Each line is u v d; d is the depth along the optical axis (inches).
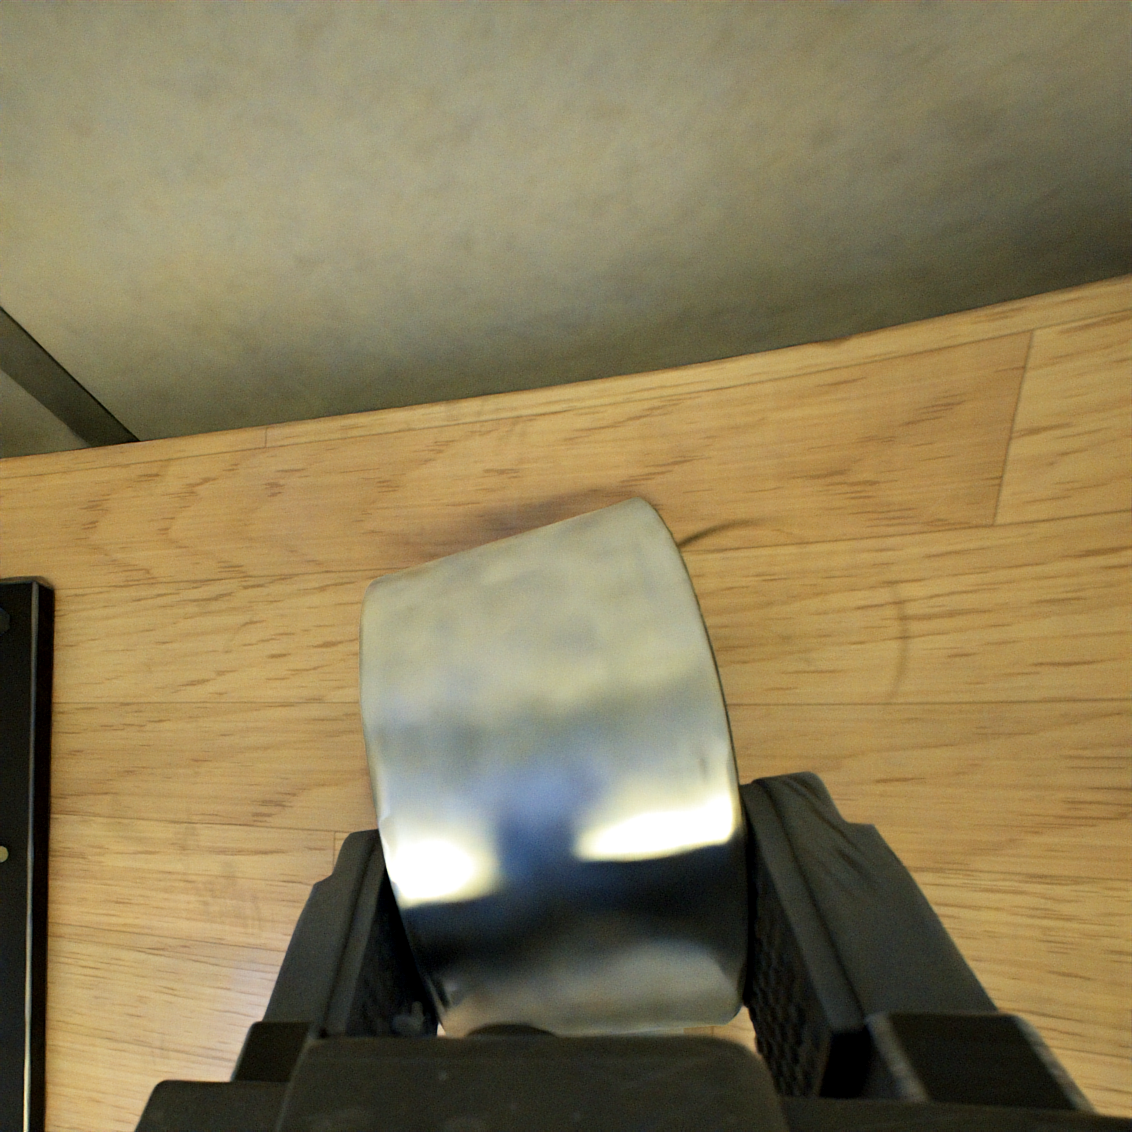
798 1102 2.10
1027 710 6.21
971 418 6.24
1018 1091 2.12
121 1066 9.37
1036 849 6.25
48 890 9.59
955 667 6.34
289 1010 3.47
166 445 8.65
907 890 2.80
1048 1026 6.30
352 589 8.01
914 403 6.34
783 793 3.44
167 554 8.73
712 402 6.80
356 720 8.09
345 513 7.99
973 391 6.23
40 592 9.00
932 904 6.48
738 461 6.76
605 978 3.93
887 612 6.46
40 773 9.24
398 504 7.79
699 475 6.87
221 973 8.82
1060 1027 6.28
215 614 8.57
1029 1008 6.33
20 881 9.24
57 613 9.29
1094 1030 6.21
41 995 9.55
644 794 3.41
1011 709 6.24
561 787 3.53
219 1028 8.87
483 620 3.86
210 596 8.57
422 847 3.78
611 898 3.61
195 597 8.64
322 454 8.03
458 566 4.34
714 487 6.83
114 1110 9.45
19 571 9.44
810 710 6.69
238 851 8.65
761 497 6.72
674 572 3.54
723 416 6.78
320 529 8.09
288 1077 3.09
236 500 8.40
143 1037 9.24
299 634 8.24
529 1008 4.23
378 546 7.89
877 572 6.47
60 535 9.20
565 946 3.82
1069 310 6.04
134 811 9.08
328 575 8.09
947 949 2.57
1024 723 6.22
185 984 8.99
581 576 3.76
